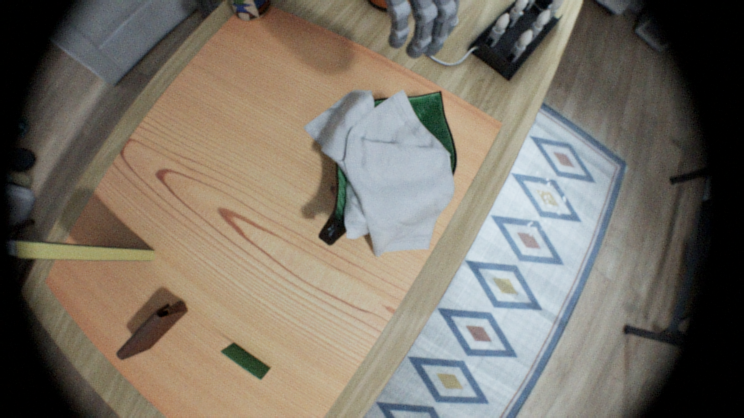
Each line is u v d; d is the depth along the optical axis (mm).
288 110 478
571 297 1102
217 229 440
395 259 428
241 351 392
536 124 1258
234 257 431
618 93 1303
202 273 427
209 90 491
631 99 1297
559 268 1129
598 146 1237
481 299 1112
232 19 525
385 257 429
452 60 496
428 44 239
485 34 504
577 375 1037
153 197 453
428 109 425
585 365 1044
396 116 427
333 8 525
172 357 401
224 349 370
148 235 440
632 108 1285
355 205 367
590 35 1382
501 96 481
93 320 411
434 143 418
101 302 417
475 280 1127
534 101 479
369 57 497
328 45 504
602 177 1204
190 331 409
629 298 1094
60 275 427
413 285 421
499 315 1098
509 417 1011
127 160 468
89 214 449
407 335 407
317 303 417
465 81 487
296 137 468
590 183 1199
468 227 437
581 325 1081
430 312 413
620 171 1210
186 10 1392
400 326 410
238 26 520
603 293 1105
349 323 411
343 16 520
